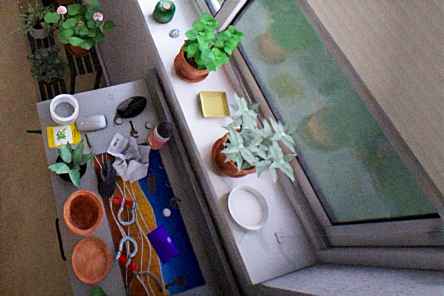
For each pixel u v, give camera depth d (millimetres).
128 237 1126
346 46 662
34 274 1736
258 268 939
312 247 968
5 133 2079
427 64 534
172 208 1184
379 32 589
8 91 2211
